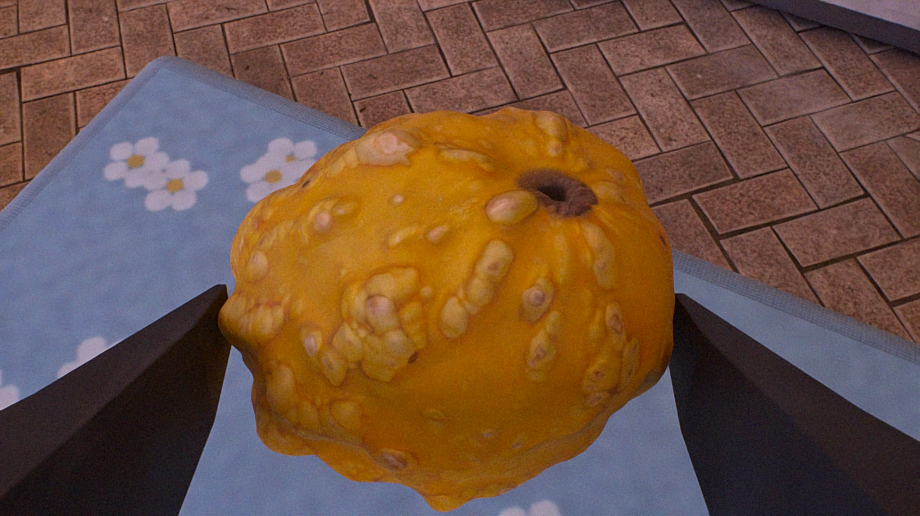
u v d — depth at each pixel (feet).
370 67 4.972
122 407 0.304
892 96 4.818
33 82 4.922
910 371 0.734
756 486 0.320
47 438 0.270
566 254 0.313
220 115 0.912
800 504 0.288
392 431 0.337
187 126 0.903
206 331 0.376
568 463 0.689
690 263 0.805
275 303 0.353
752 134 4.658
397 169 0.336
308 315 0.335
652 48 5.052
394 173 0.336
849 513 0.259
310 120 0.909
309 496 0.675
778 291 0.790
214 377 0.391
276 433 0.380
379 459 0.348
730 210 4.357
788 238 4.257
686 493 0.674
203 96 0.929
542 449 0.358
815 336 0.754
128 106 0.921
